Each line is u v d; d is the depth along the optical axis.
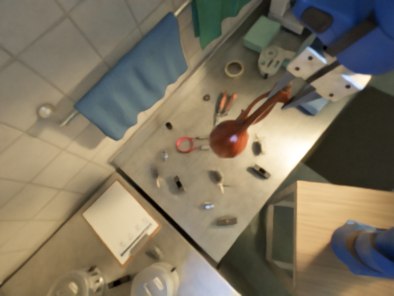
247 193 0.985
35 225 0.945
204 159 1.059
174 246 0.962
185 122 1.131
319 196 0.946
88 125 0.820
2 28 0.495
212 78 1.186
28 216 0.882
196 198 1.009
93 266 0.926
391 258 0.649
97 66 0.700
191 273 0.923
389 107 1.910
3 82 0.547
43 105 0.638
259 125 1.072
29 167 0.742
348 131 1.895
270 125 1.064
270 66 1.117
